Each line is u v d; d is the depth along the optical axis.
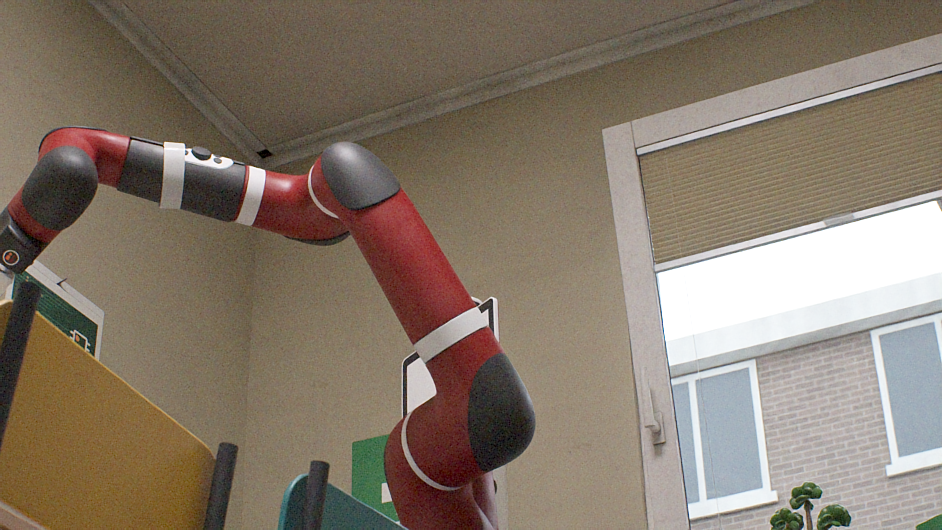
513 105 3.663
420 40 3.573
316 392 3.512
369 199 2.160
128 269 3.257
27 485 1.292
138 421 1.460
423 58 3.630
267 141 3.893
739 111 3.169
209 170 2.259
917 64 3.030
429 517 2.243
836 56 3.320
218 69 3.640
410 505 2.253
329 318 3.599
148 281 3.320
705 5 3.485
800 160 3.085
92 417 1.392
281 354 3.612
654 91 3.496
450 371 2.130
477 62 3.648
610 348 3.224
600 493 3.071
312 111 3.793
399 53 3.611
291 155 3.903
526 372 3.287
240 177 2.273
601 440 3.128
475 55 3.625
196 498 1.539
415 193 3.666
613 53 3.595
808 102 3.109
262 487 3.450
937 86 3.008
